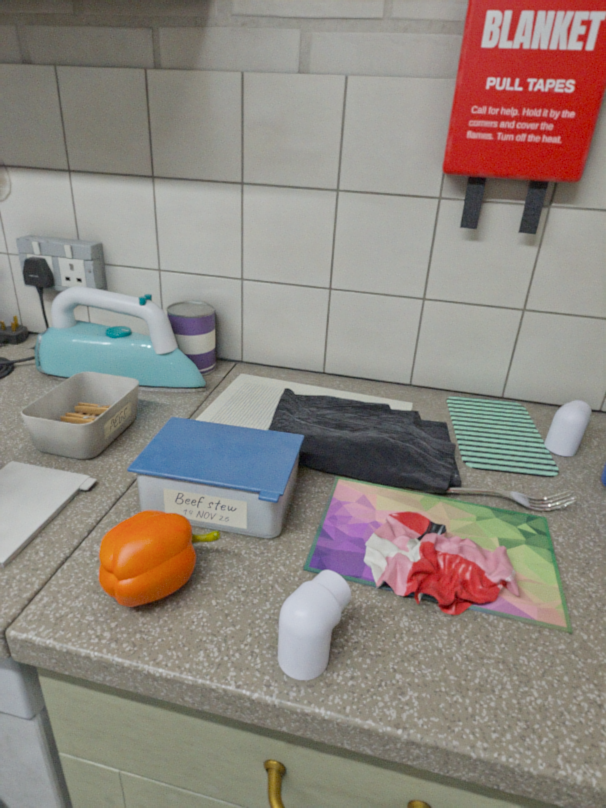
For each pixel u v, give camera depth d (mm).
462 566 520
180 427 628
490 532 586
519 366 861
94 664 437
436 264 822
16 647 452
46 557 525
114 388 773
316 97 760
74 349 850
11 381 863
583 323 810
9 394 823
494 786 388
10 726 583
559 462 724
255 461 572
